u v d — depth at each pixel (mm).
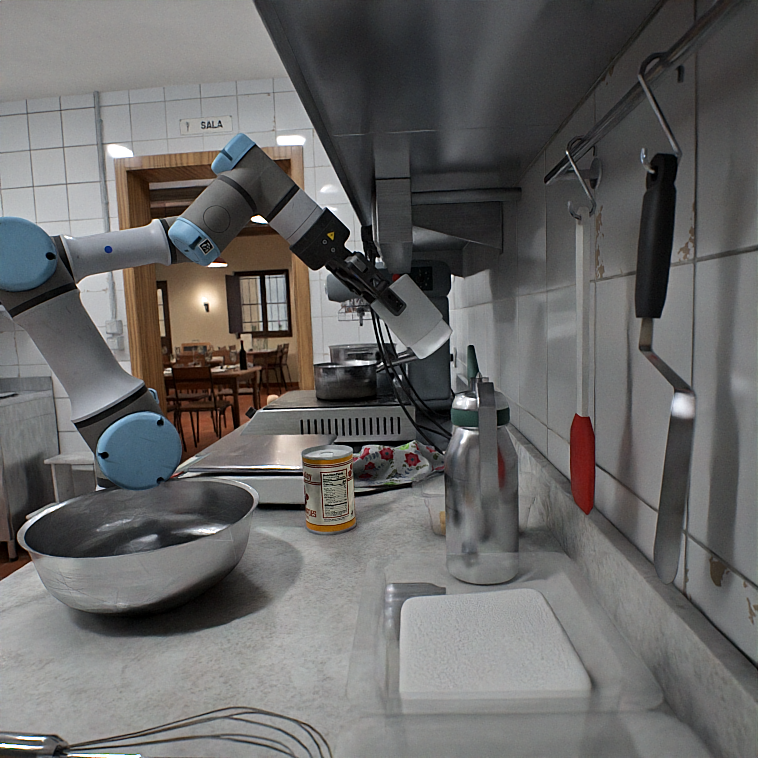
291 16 403
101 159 2897
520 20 420
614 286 521
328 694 409
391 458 987
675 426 345
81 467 3137
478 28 430
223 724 380
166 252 699
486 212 1104
